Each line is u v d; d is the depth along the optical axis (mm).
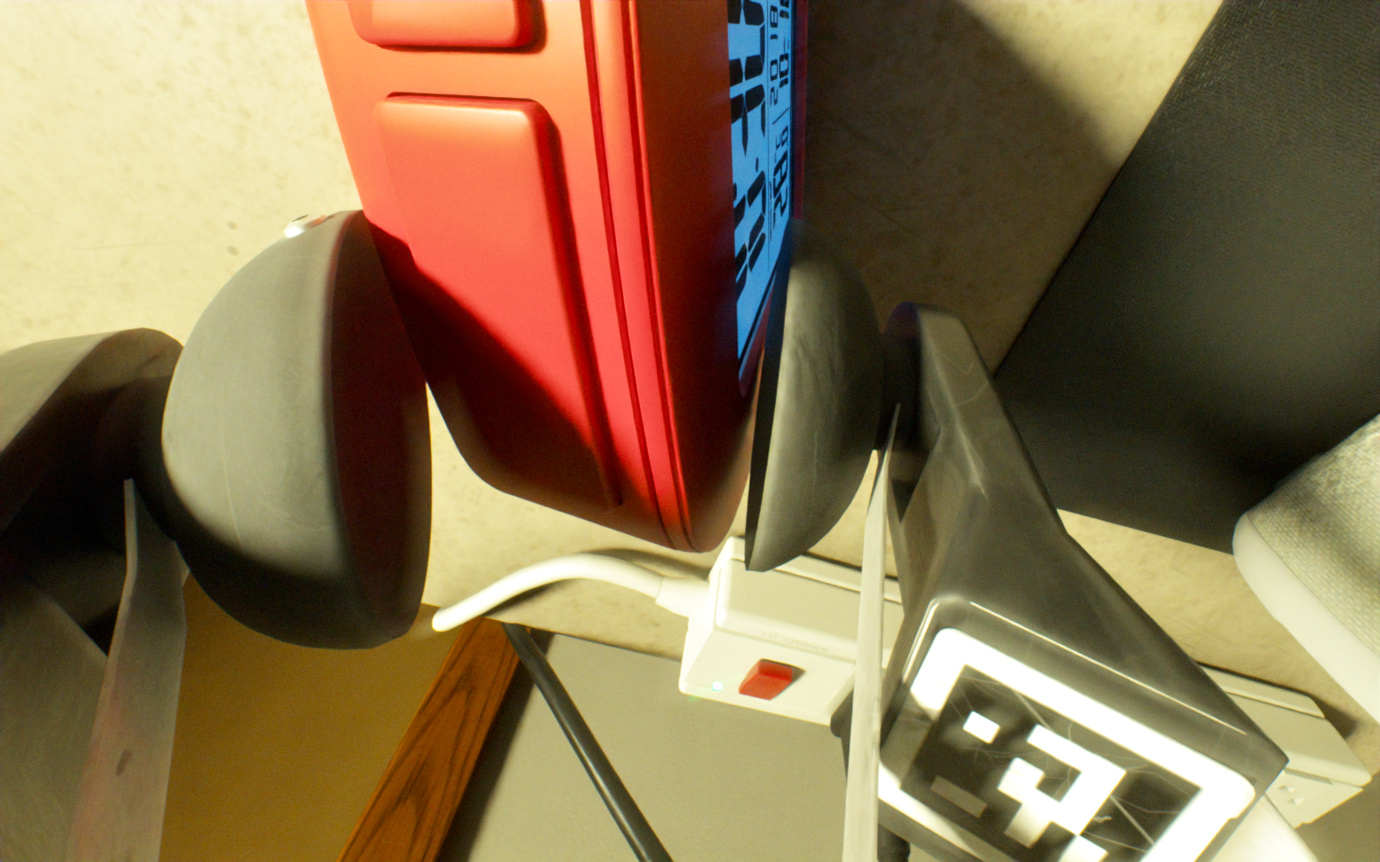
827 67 138
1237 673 246
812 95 141
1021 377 176
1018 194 152
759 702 193
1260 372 177
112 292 160
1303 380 178
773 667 180
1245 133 145
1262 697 235
